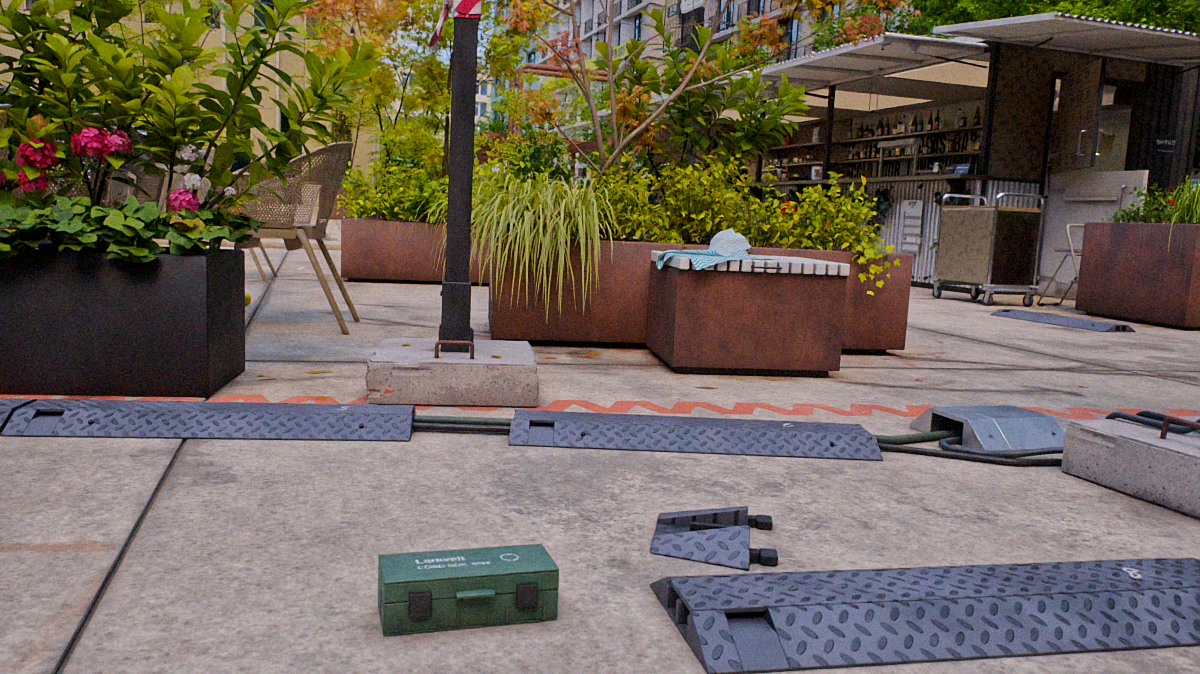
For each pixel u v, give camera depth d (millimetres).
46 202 2648
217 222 2750
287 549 1430
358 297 5454
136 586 1268
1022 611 1238
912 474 2048
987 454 2226
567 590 1323
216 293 2545
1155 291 6016
